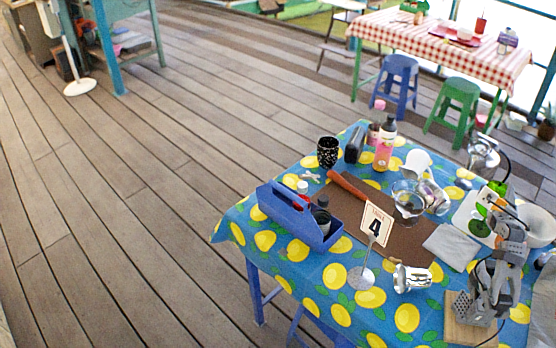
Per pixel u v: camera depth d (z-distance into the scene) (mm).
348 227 971
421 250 908
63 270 1688
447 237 933
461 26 2465
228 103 2939
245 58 3667
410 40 2229
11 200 2079
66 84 3394
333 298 818
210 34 4310
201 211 2022
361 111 2844
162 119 2772
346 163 1182
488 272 706
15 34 4197
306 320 1530
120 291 1617
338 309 820
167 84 3246
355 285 831
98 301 1568
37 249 1783
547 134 2544
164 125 2705
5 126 2812
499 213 677
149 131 2646
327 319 875
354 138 1113
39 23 3473
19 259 1723
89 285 1631
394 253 903
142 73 3468
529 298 784
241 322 1521
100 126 2730
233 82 3237
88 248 1806
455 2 2816
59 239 1846
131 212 2012
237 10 4981
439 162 1190
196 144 2510
